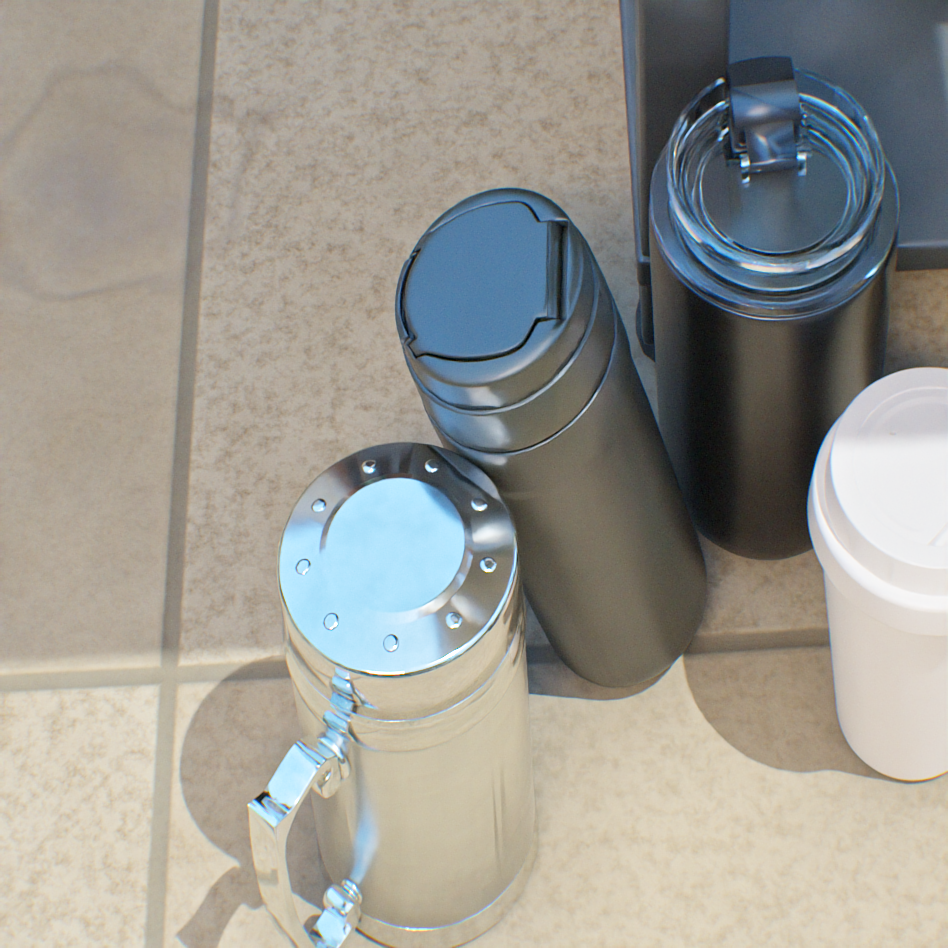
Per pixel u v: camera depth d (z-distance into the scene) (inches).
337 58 47.90
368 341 44.07
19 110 47.71
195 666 40.63
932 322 43.53
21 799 39.46
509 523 34.27
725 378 37.67
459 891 36.67
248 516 42.18
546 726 39.62
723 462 39.04
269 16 48.64
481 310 33.92
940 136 42.58
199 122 47.21
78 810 39.29
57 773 39.68
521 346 33.87
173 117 47.33
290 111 47.21
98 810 39.27
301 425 43.16
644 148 39.94
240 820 39.03
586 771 39.13
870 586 35.03
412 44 47.97
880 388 36.27
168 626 41.08
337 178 46.21
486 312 33.88
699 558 39.16
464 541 33.95
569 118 46.67
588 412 34.49
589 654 38.70
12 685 40.64
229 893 38.35
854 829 38.27
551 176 45.91
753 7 44.51
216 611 41.18
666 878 38.03
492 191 34.86
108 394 43.79
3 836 39.11
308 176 46.28
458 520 34.14
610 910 37.80
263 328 44.38
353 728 34.02
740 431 38.36
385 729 33.86
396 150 46.50
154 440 43.18
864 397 36.20
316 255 45.22
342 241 45.37
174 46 48.37
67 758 39.82
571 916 37.78
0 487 42.84
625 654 38.64
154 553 41.89
